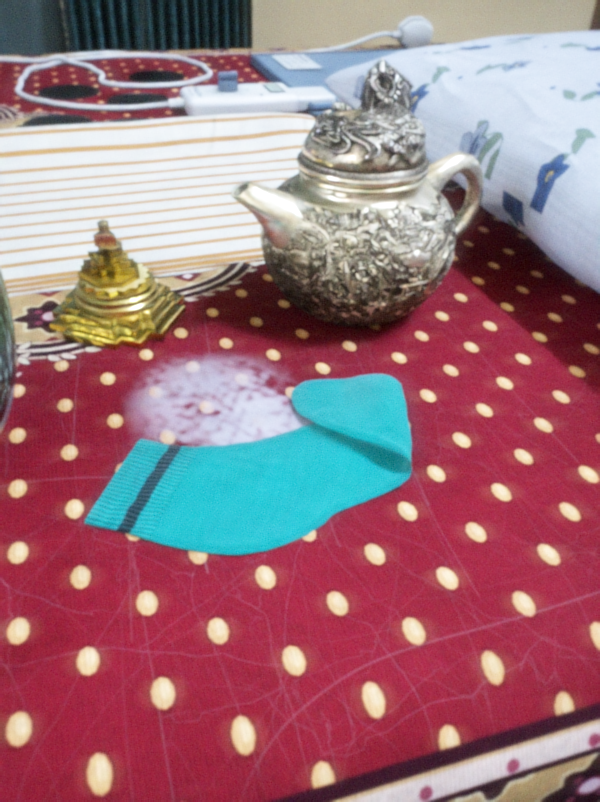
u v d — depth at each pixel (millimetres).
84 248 546
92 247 548
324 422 376
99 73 1000
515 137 527
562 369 438
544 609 296
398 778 262
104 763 244
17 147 681
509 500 346
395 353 448
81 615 286
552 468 365
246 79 1012
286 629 284
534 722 277
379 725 264
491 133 547
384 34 1181
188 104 832
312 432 376
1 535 318
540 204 492
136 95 922
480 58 630
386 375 406
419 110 628
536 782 285
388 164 405
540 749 278
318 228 415
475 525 332
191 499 335
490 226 610
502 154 531
